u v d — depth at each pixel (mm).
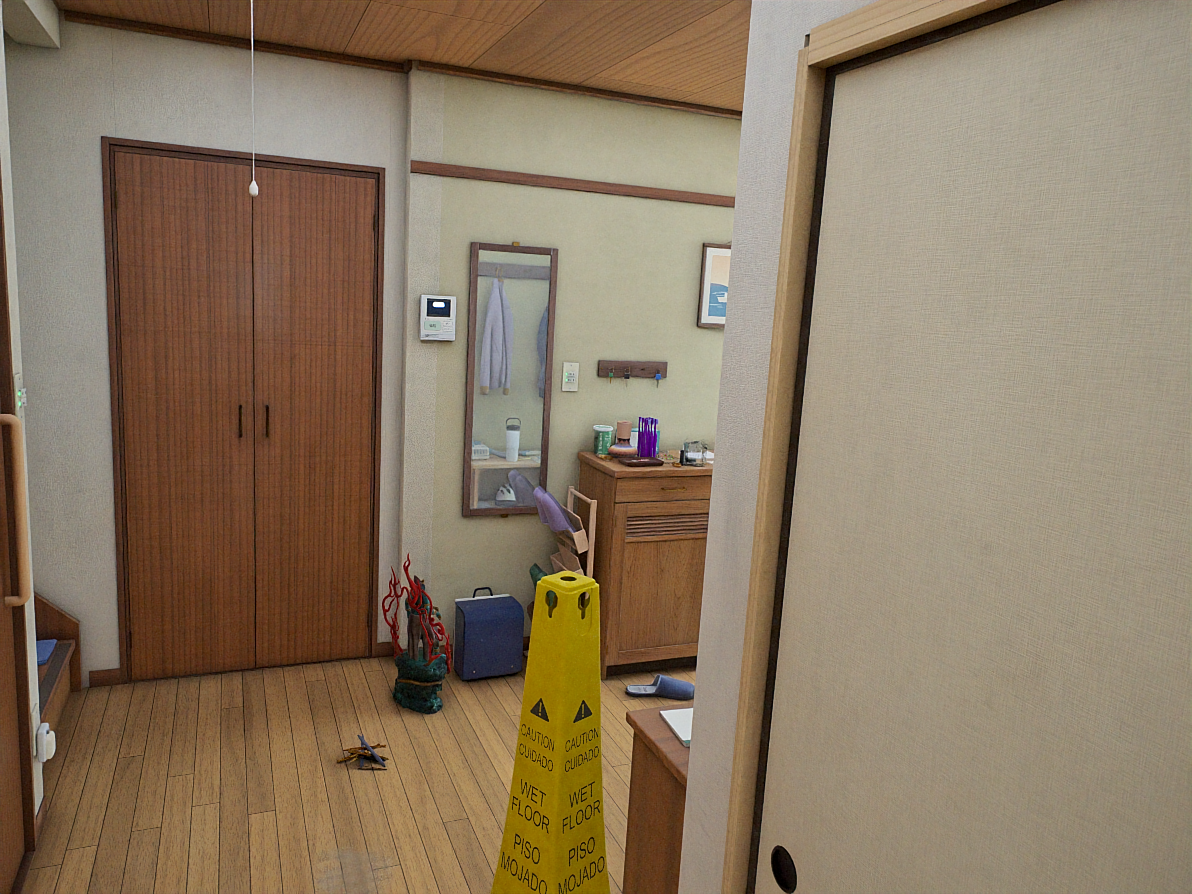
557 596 1895
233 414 3278
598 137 3535
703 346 3889
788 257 1071
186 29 2991
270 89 3136
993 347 820
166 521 3256
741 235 1182
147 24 2946
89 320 3051
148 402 3163
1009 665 808
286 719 3103
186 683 3332
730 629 1220
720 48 2837
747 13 2483
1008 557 807
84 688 3248
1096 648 727
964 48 849
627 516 3451
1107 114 713
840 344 1024
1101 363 720
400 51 3104
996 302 816
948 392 872
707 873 1287
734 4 2415
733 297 1202
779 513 1133
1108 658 717
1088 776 735
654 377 3811
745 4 2410
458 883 2302
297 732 3019
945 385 875
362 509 3526
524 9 2562
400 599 3575
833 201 1033
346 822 2534
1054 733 765
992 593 825
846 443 1016
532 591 3784
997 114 813
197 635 3371
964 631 856
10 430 2078
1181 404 660
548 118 3444
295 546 3451
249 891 2229
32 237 2945
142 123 3007
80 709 3093
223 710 3142
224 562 3361
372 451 3504
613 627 3516
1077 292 739
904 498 930
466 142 3341
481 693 3388
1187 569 658
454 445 3535
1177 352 663
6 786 2138
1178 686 665
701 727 1298
